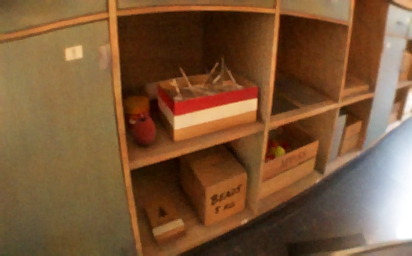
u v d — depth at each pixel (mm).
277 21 718
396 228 995
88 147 566
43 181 526
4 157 452
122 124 592
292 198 1188
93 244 665
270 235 1036
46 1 406
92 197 615
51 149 515
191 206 1034
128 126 778
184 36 1118
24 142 471
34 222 543
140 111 761
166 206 992
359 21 1282
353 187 1285
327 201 1201
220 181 903
